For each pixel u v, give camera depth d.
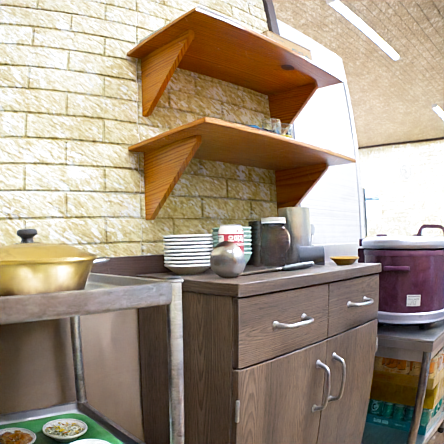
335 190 1.737
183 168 1.020
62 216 1.026
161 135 0.986
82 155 1.048
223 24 0.906
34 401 0.981
